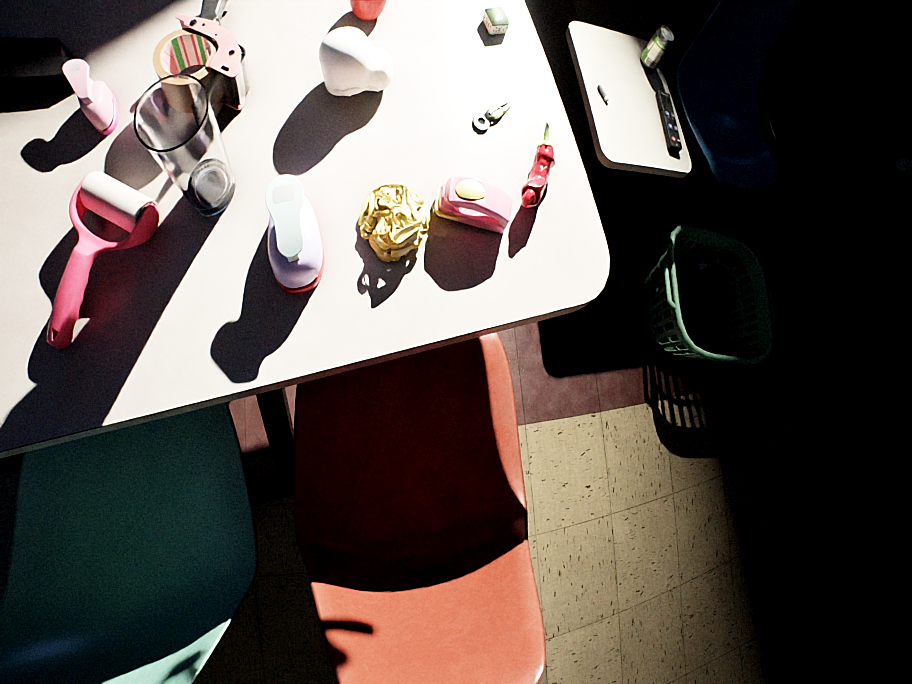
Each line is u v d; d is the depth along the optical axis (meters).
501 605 0.564
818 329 1.766
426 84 0.629
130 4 0.553
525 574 0.613
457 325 0.556
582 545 1.276
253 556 0.669
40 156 0.477
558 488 1.300
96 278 0.462
